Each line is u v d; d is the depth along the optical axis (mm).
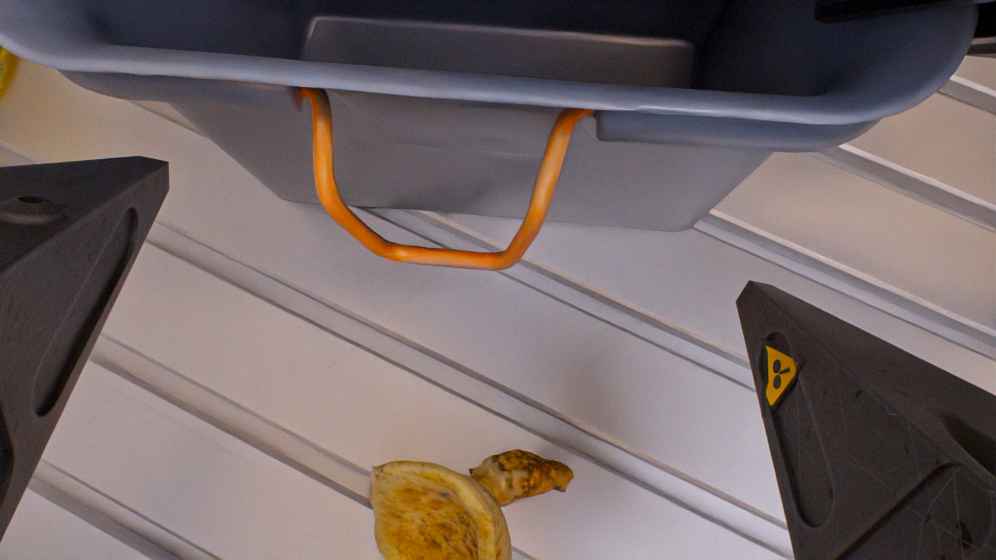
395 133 203
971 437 82
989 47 160
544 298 275
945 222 280
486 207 268
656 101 141
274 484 259
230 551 253
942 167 286
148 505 258
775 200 284
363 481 270
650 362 268
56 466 263
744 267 277
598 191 241
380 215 299
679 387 265
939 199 292
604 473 258
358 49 301
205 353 273
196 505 258
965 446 81
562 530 253
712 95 145
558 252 280
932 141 289
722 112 140
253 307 277
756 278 276
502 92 142
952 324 276
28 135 299
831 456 92
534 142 199
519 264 292
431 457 260
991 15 149
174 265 282
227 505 258
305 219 286
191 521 256
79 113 301
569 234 282
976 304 271
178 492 259
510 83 146
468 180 243
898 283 274
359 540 253
